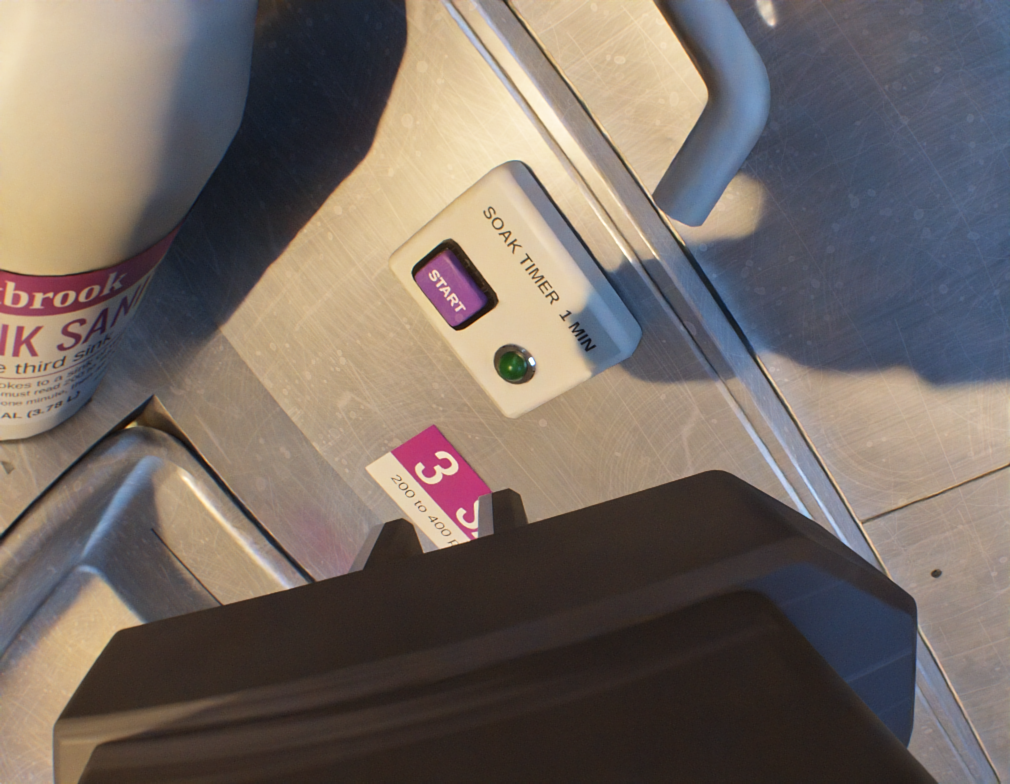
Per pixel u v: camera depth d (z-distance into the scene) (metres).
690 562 0.063
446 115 0.259
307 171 0.286
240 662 0.057
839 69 0.244
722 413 0.313
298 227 0.305
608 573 0.064
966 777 0.460
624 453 0.339
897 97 0.245
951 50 0.228
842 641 0.067
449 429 0.357
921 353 0.307
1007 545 0.358
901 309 0.297
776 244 0.294
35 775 0.288
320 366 0.353
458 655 0.056
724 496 0.076
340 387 0.359
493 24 0.234
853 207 0.277
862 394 0.327
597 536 0.072
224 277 0.334
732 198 0.287
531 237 0.257
